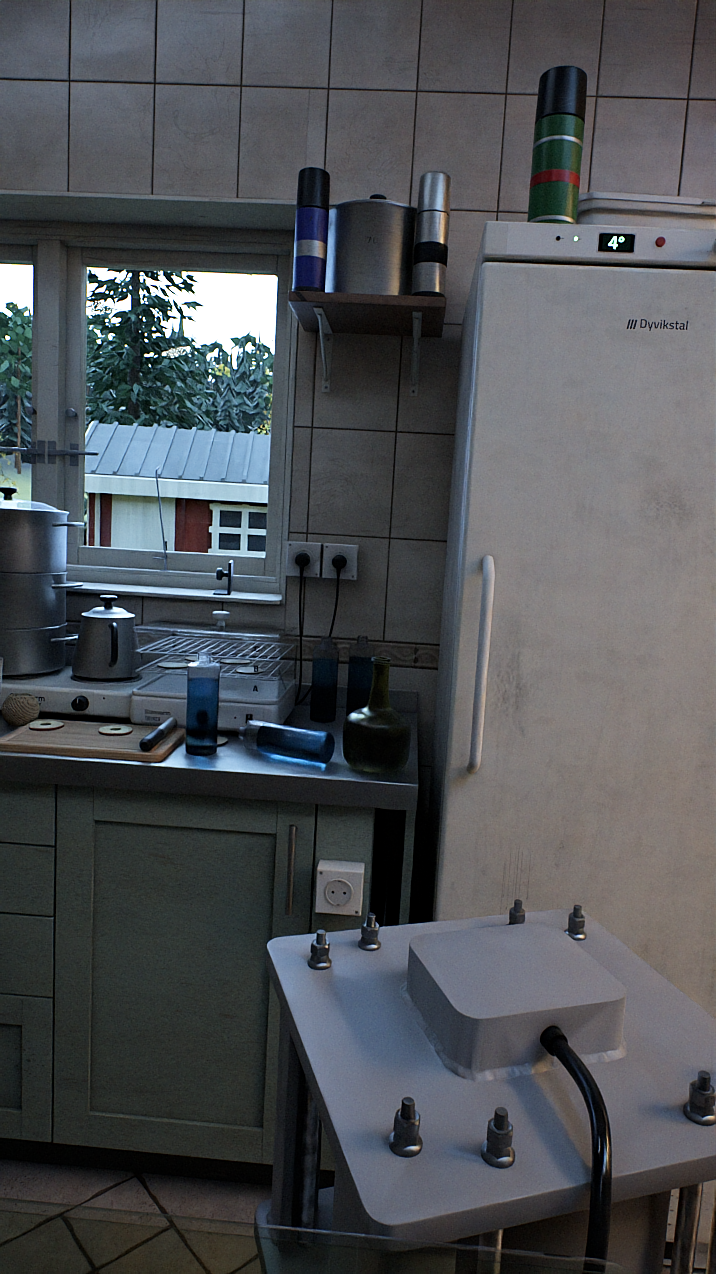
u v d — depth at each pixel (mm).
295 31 1880
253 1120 1573
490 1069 755
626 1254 718
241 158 1921
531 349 1311
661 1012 875
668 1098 738
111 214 2052
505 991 792
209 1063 1564
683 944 1414
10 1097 1599
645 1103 730
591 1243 608
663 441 1315
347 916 1504
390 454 1982
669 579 1341
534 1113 709
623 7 1833
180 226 2108
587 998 788
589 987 808
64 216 2084
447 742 1405
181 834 1512
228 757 1555
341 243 1720
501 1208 613
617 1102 729
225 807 1492
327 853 1491
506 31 1854
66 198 1965
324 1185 1653
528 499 1339
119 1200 1606
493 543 1351
